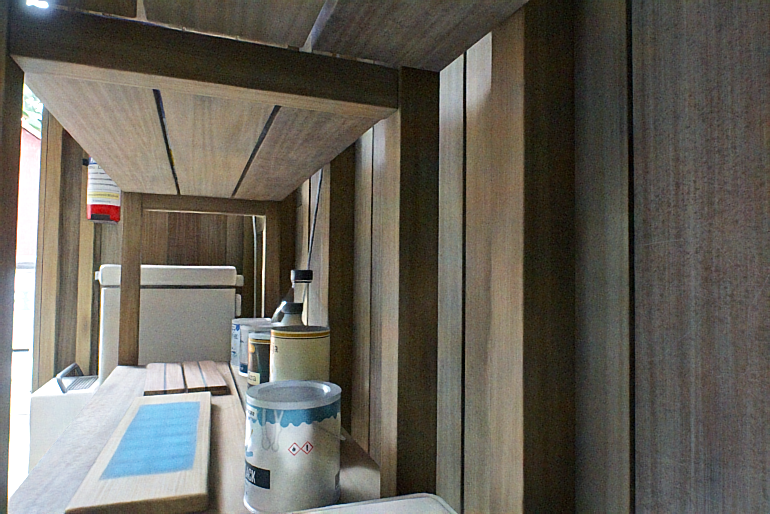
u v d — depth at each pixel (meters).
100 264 1.865
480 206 0.512
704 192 0.287
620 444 0.338
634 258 0.332
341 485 0.561
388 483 0.480
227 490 0.544
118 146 0.798
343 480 0.575
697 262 0.290
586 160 0.375
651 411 0.316
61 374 1.536
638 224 0.329
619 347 0.341
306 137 0.733
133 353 1.255
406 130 0.478
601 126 0.362
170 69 0.405
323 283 0.933
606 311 0.353
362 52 0.448
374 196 0.823
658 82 0.317
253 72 0.430
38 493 0.528
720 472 0.273
